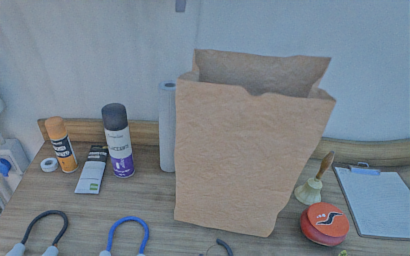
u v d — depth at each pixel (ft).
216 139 1.520
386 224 2.259
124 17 1.922
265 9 1.842
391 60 2.093
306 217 2.078
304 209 2.354
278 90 1.628
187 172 1.789
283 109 1.261
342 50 2.009
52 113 2.659
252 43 1.971
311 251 2.103
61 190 2.458
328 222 1.999
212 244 2.133
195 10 1.854
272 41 1.955
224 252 2.091
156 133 2.716
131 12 1.897
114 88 2.396
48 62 2.223
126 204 2.369
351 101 2.268
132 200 2.397
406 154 2.616
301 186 2.427
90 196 2.418
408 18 1.970
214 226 2.201
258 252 2.094
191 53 2.072
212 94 1.306
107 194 2.435
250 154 1.566
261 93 1.673
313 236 2.022
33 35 2.100
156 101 2.482
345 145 2.563
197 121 1.457
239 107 1.328
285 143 1.432
